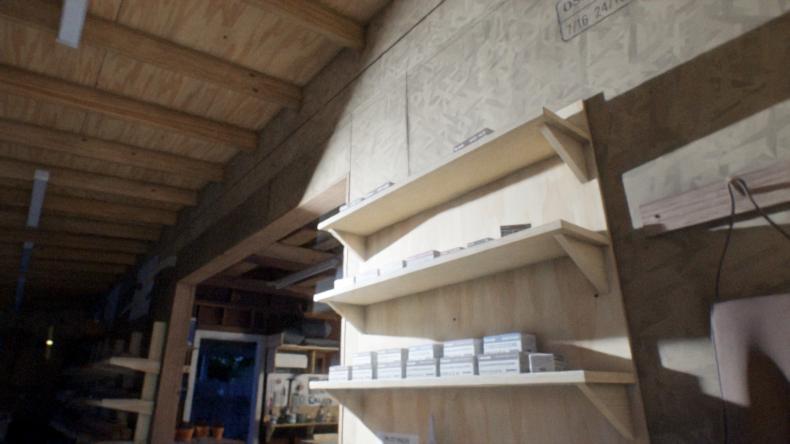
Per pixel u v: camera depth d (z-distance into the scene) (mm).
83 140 2947
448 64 1608
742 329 729
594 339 966
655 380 869
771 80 830
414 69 1770
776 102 817
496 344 1072
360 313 1621
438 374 1110
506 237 981
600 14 1157
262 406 6356
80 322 8798
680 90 957
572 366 990
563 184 1114
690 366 829
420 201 1426
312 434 6271
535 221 1153
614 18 1122
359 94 2077
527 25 1350
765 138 818
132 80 2460
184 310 3823
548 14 1295
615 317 942
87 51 2221
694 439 798
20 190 3662
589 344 972
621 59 1082
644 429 852
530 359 885
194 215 3929
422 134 1633
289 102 2537
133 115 2589
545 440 999
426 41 1750
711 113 899
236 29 2154
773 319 704
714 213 840
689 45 963
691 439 801
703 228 864
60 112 2695
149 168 3169
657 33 1026
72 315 8752
